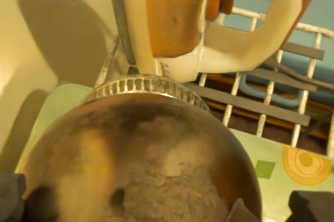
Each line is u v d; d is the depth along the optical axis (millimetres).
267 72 439
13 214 97
